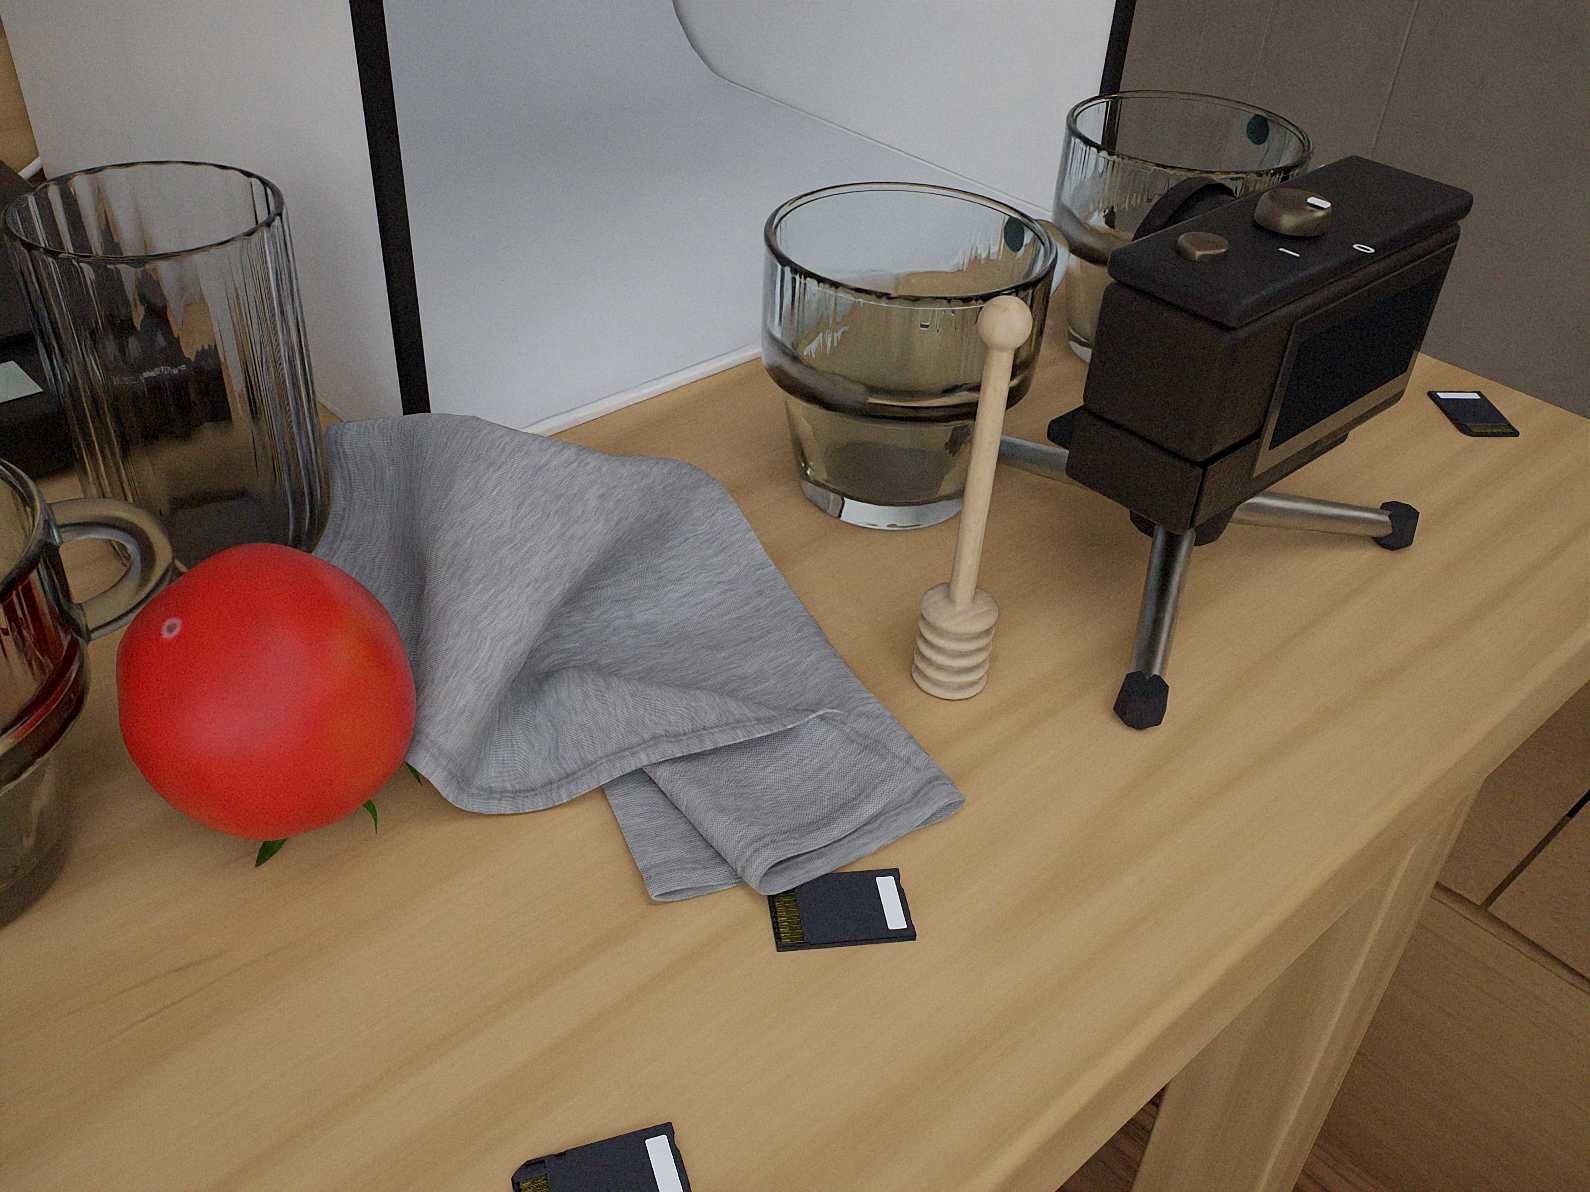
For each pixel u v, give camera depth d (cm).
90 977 29.7
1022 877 33.2
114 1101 27.4
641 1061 28.7
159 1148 26.7
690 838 33.1
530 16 72.7
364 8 36.4
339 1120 27.3
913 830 34.1
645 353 51.9
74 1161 26.4
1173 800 35.5
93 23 50.6
